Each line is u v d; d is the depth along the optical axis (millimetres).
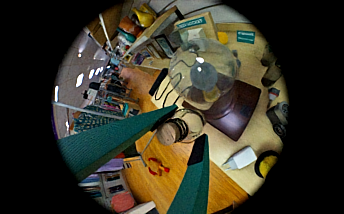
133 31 373
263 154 92
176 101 320
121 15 337
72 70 1287
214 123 182
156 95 419
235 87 155
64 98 1279
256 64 136
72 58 1011
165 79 404
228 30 197
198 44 214
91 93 1413
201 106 217
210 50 245
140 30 388
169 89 364
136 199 1492
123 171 2350
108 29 352
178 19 291
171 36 498
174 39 524
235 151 147
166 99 361
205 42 201
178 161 1093
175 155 1158
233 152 150
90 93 1388
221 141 180
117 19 347
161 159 1313
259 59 127
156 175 1187
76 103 2526
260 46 118
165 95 372
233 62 183
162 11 259
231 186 511
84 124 438
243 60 167
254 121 132
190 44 217
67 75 1107
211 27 140
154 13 273
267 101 112
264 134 106
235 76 176
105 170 690
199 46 222
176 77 354
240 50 173
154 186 1229
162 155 1323
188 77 308
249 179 93
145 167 1544
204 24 142
